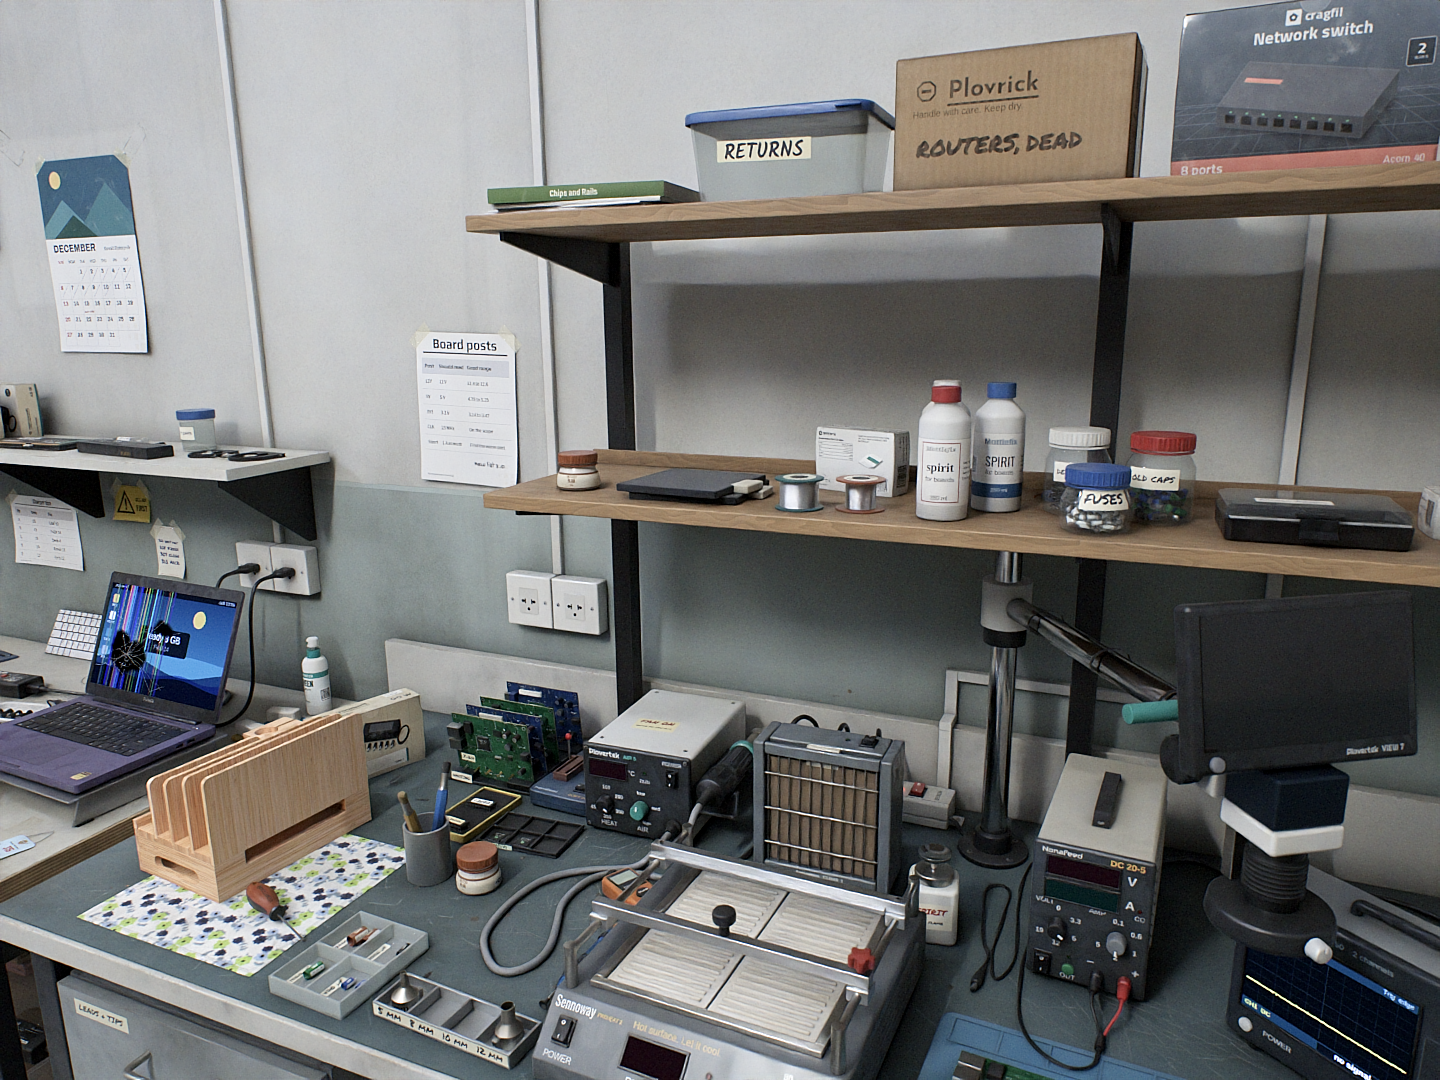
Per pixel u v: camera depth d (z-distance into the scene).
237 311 1.776
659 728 1.354
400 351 1.650
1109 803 1.050
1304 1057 0.880
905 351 1.318
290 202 1.677
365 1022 0.983
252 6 1.624
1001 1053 0.929
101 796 1.431
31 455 1.735
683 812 1.276
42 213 1.921
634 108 1.398
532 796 1.401
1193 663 0.717
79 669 2.026
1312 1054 0.873
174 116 1.740
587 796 1.327
